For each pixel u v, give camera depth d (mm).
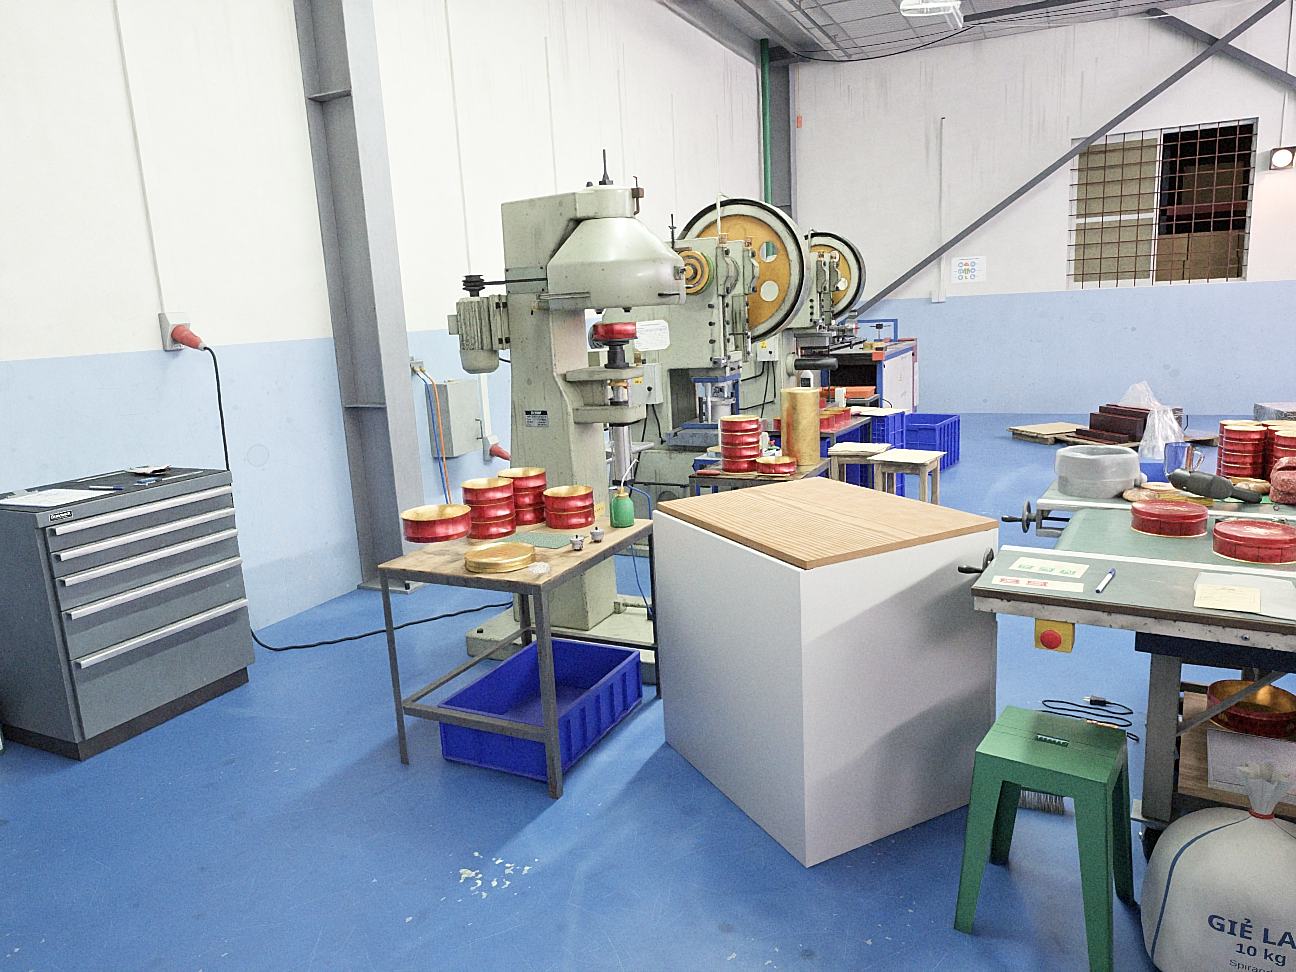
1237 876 1644
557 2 6099
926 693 2260
